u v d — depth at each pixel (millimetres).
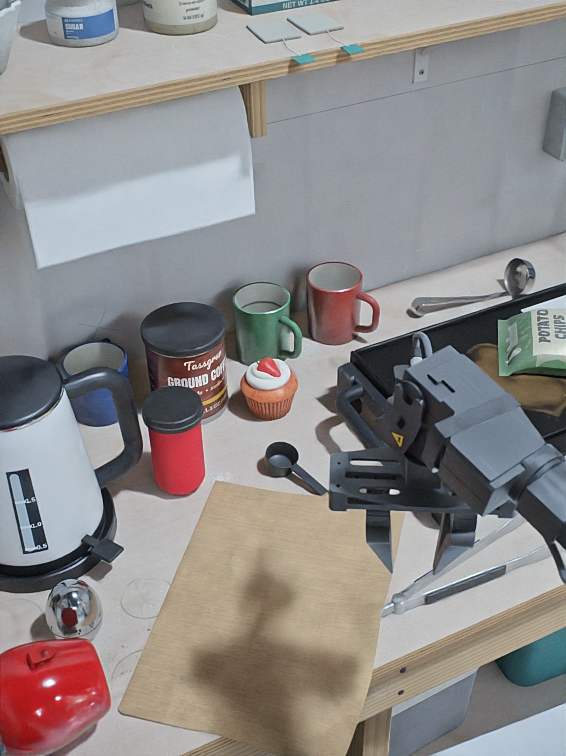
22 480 1031
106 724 975
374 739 1212
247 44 1041
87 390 1074
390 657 1030
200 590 1100
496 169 1546
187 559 1134
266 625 1061
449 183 1519
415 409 716
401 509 800
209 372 1275
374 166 1437
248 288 1410
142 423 1323
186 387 1177
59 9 1023
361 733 1201
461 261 1625
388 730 1216
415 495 785
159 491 1224
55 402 1028
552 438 1191
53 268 1295
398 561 1130
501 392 704
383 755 1246
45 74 987
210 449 1281
